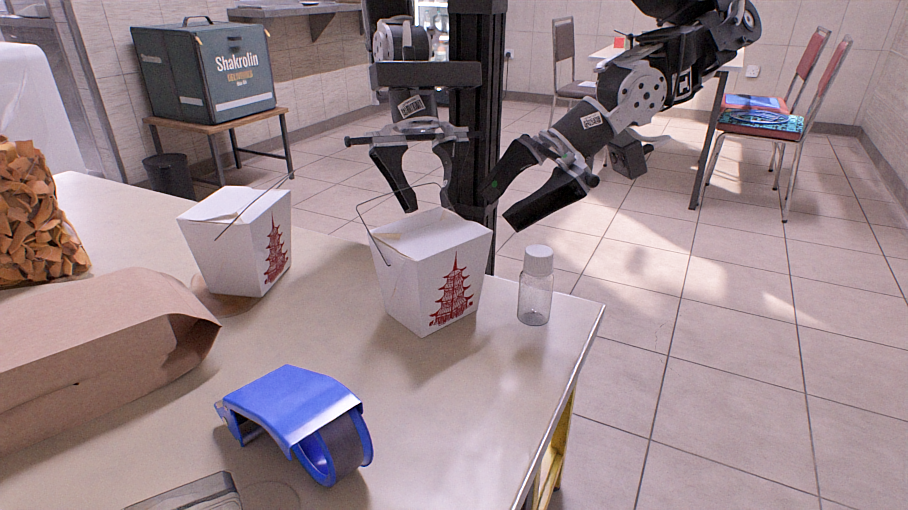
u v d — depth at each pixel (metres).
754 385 1.609
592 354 1.734
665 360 1.711
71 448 0.444
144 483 0.415
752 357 1.728
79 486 0.412
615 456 1.366
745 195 3.015
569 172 0.524
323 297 0.655
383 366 0.541
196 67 2.480
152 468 0.427
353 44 4.184
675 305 1.998
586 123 0.552
